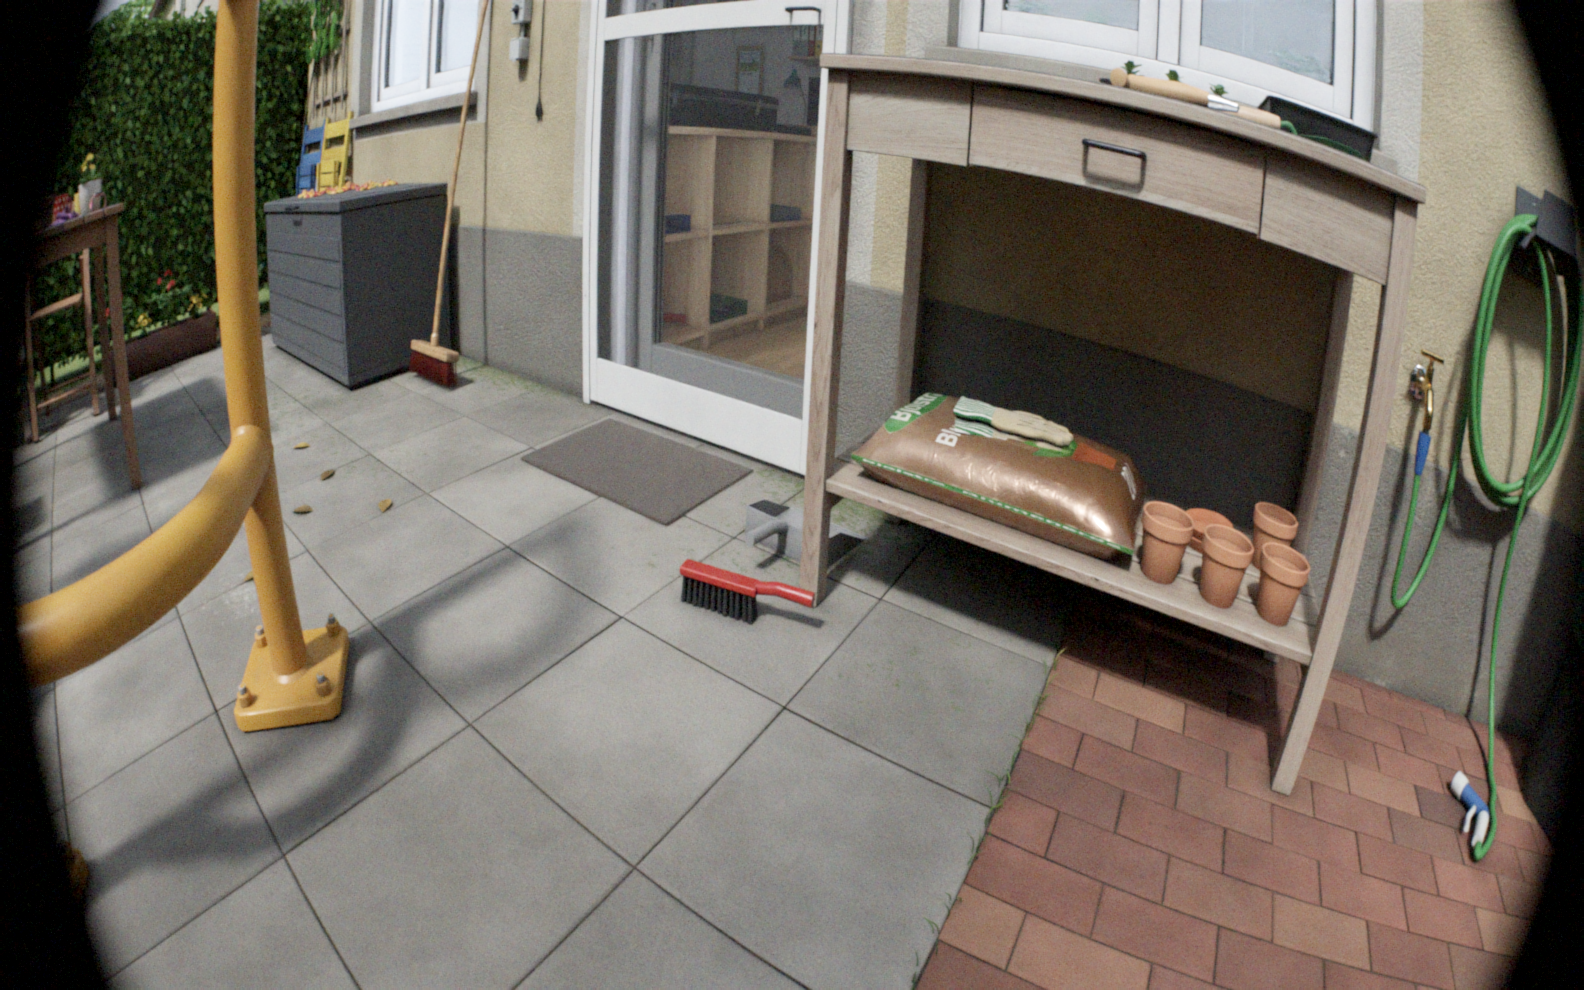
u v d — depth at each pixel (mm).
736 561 1664
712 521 1820
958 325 1762
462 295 2839
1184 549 1170
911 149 1217
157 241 2859
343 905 754
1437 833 903
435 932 768
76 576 1136
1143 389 1548
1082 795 1094
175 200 2916
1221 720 1251
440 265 2519
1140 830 1021
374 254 2429
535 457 2042
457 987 712
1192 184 976
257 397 919
